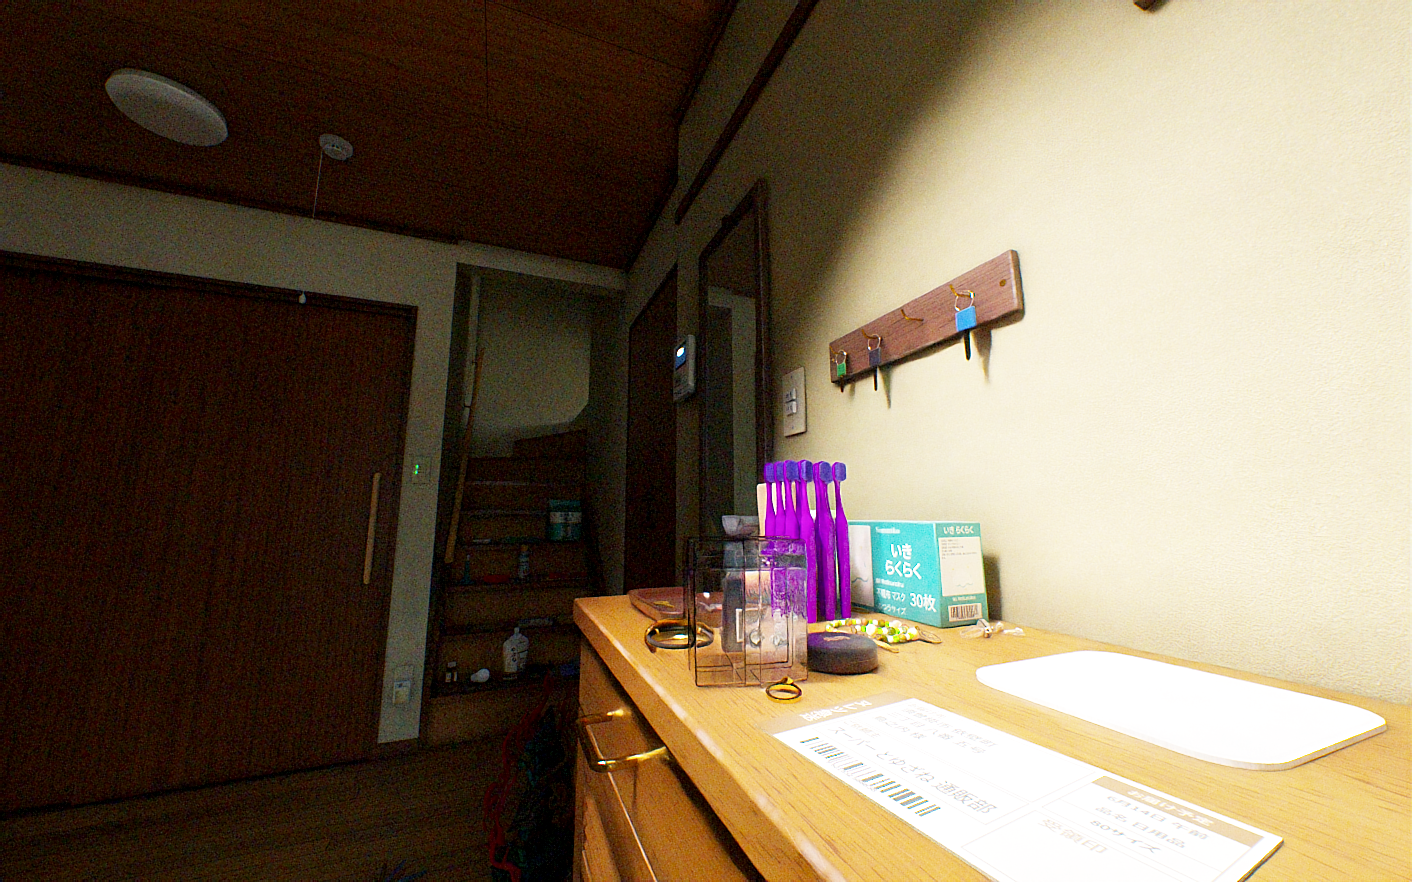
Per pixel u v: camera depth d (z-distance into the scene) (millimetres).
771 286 1054
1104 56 474
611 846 457
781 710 291
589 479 3579
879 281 746
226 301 2108
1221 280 387
